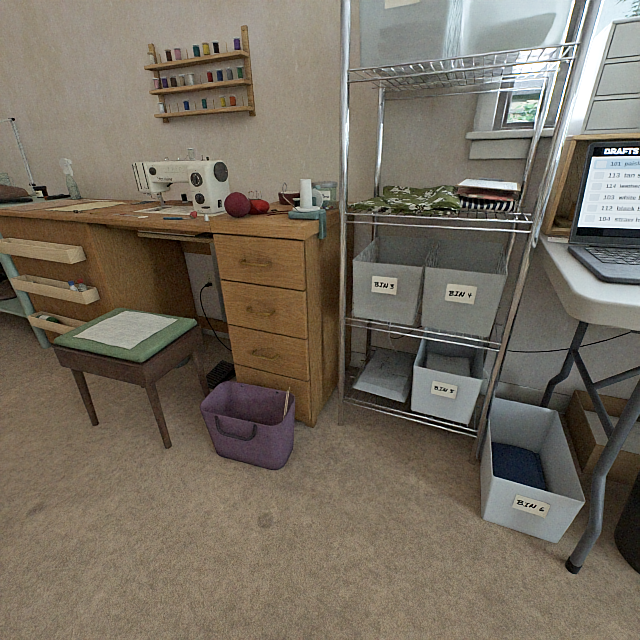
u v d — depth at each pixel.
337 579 0.843
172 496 1.059
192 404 1.445
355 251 1.414
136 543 0.934
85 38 1.498
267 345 1.169
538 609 0.778
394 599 0.803
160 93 1.417
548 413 1.101
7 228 1.545
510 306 0.873
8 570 0.881
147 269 1.594
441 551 0.895
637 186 0.718
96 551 0.918
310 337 1.113
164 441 1.197
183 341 1.196
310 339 1.116
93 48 1.503
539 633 0.740
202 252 1.717
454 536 0.929
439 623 0.760
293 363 1.156
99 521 0.993
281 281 1.029
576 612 0.772
